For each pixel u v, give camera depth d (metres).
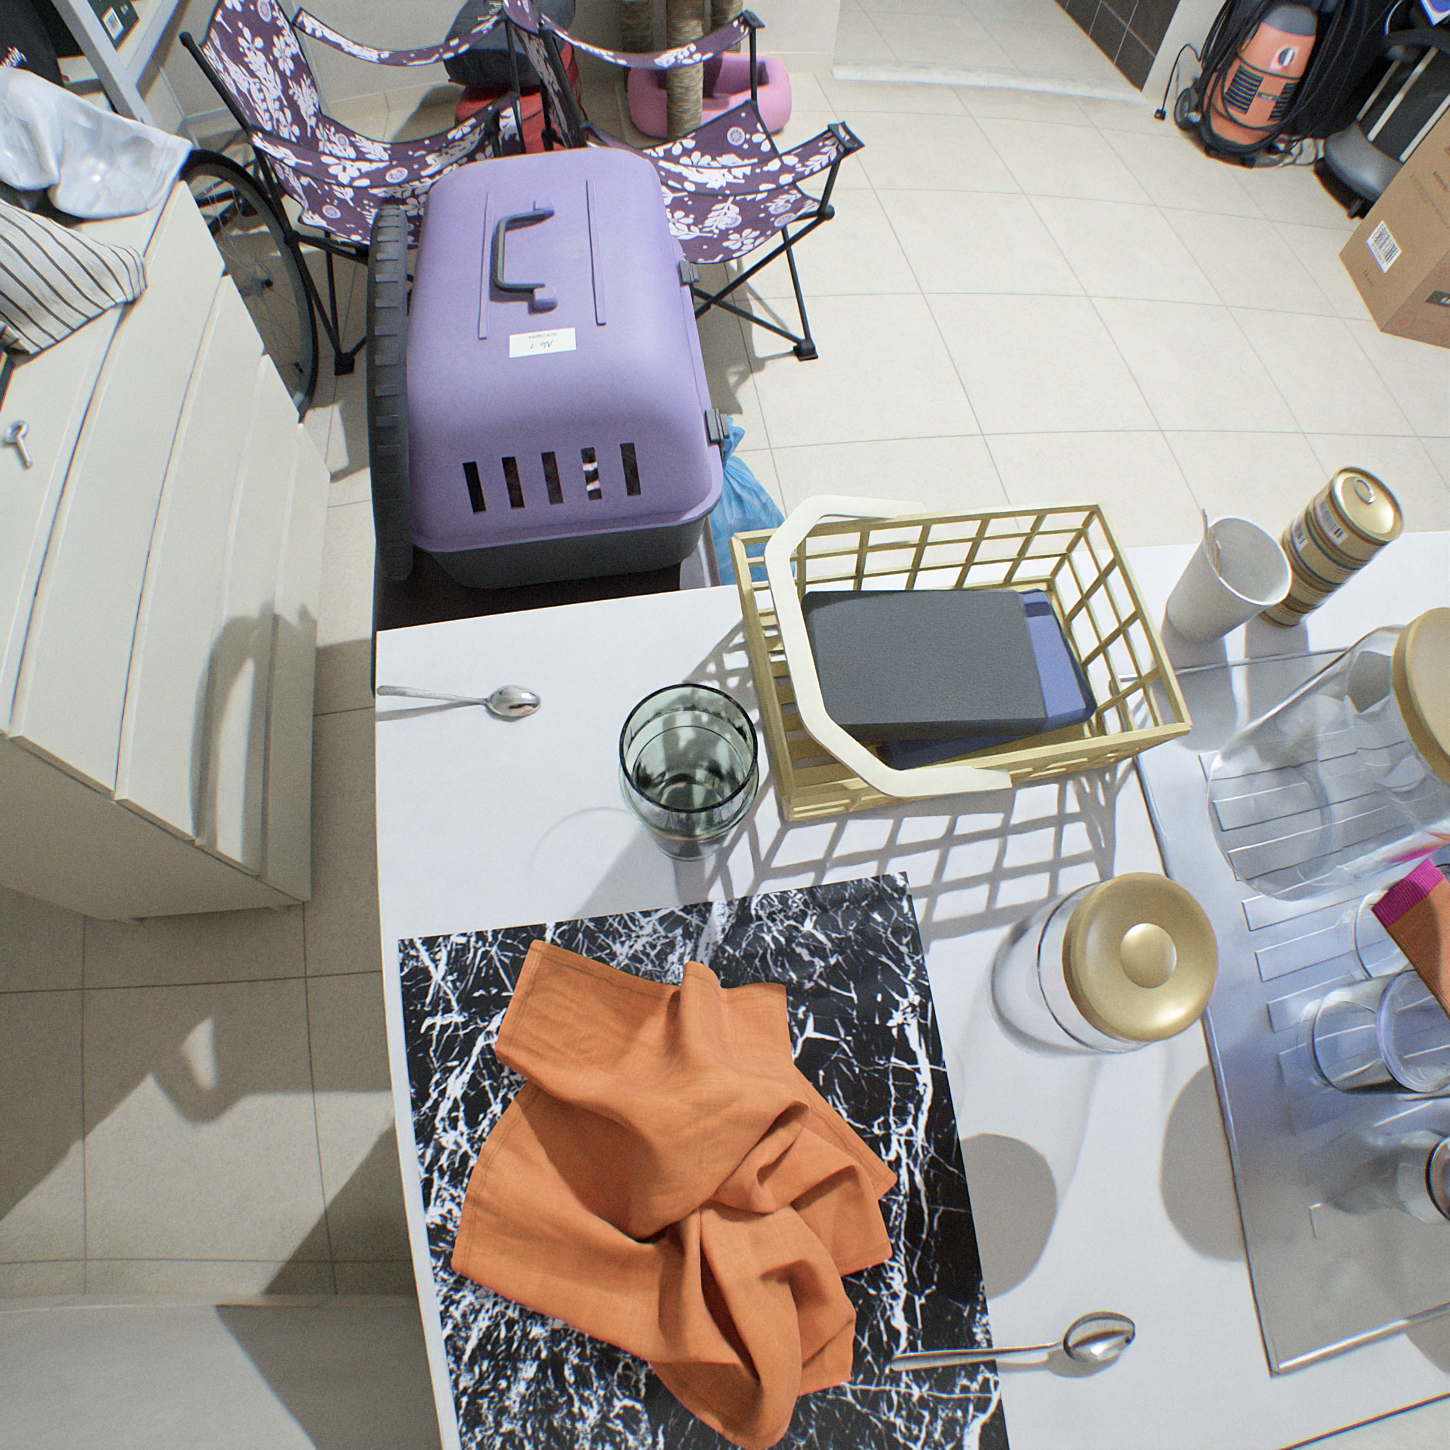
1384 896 0.435
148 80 1.901
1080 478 1.791
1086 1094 0.480
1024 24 2.784
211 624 1.094
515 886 0.522
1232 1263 0.434
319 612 1.607
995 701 0.527
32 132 0.784
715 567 1.021
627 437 0.762
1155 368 1.953
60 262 0.776
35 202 0.846
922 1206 0.453
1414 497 1.854
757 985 0.495
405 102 2.340
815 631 0.541
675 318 0.787
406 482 0.740
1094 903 0.396
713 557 1.026
